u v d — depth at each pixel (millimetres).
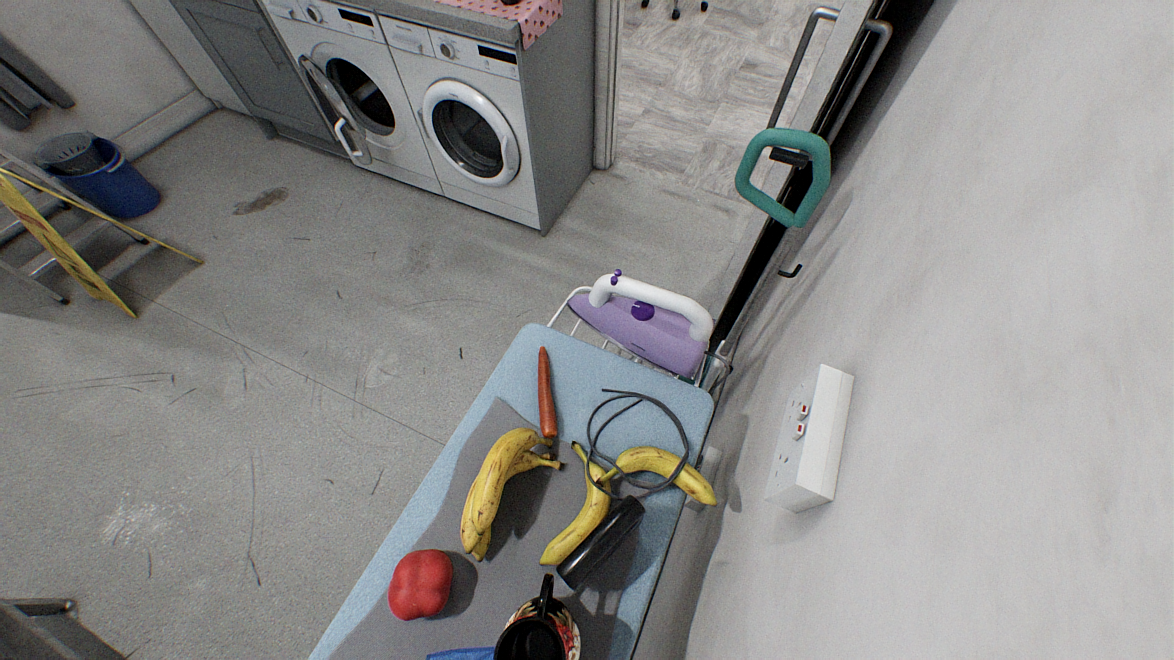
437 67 1563
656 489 622
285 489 1479
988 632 201
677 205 2201
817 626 344
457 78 1564
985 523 227
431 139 1822
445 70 1558
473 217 2146
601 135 2159
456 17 1312
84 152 1944
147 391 1659
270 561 1368
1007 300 278
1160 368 174
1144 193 212
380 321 1830
